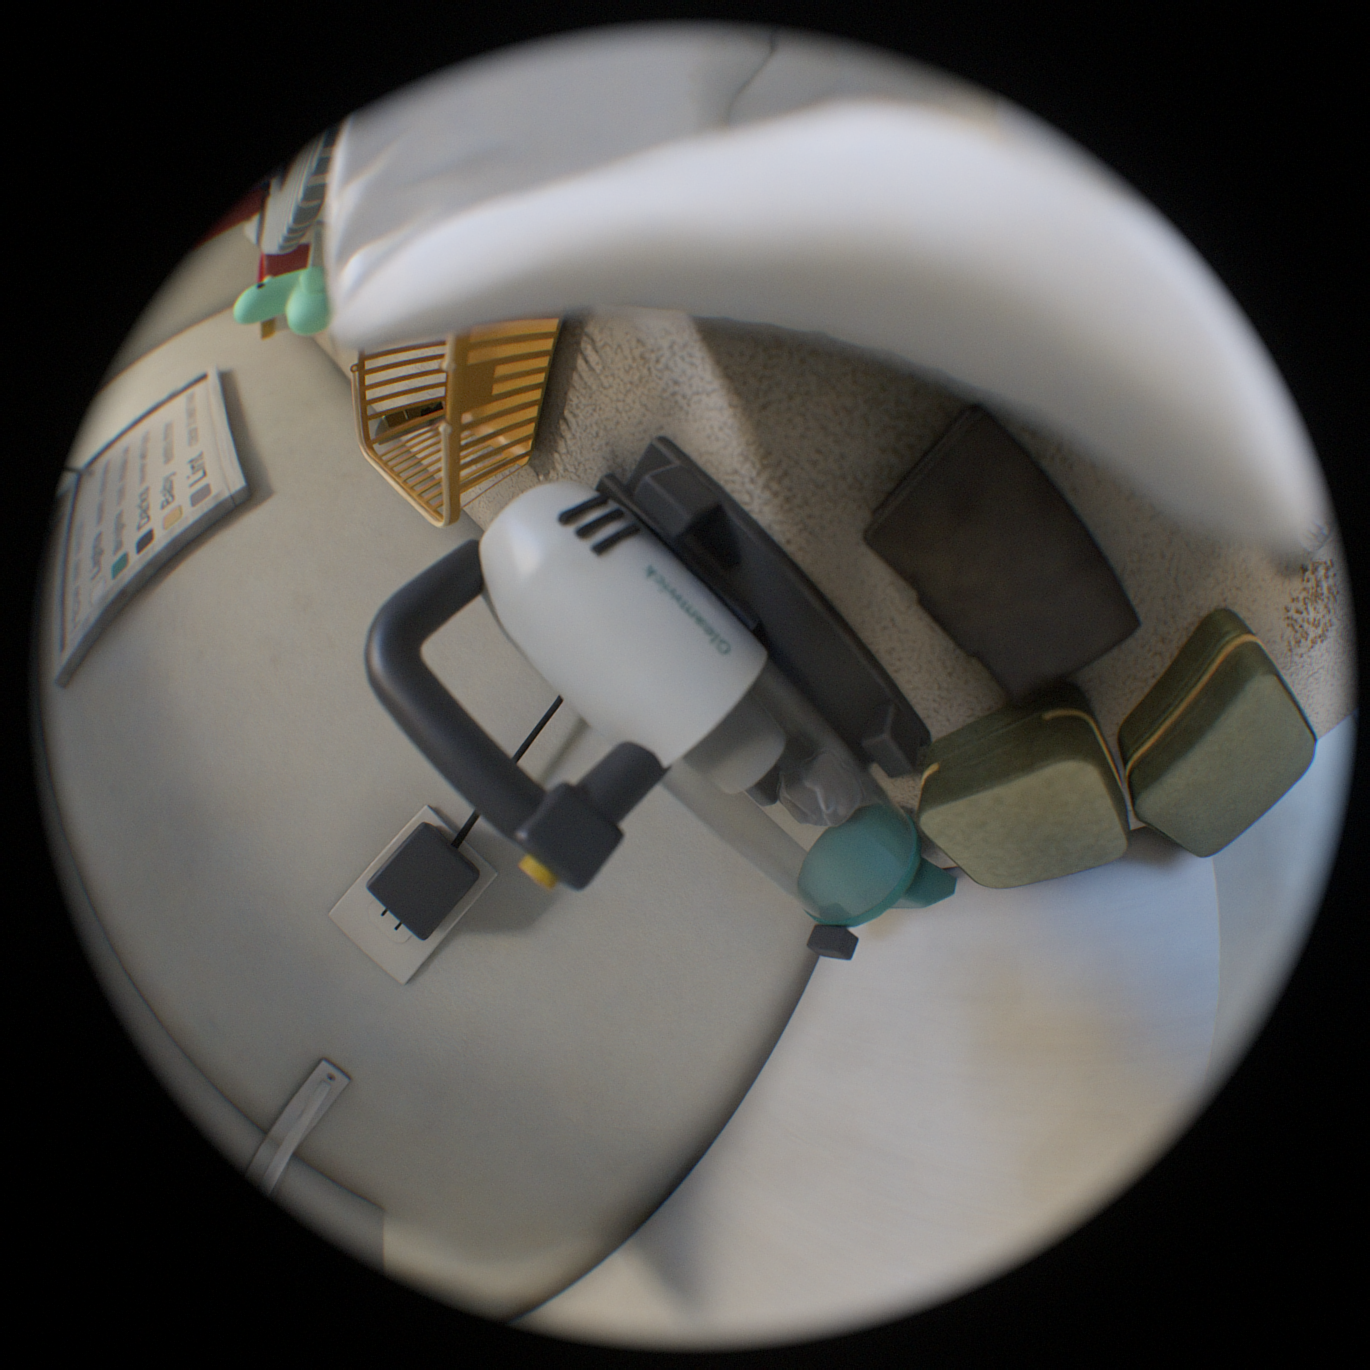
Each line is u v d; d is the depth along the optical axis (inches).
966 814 5.79
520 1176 4.37
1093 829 4.18
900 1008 8.24
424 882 6.81
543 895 9.38
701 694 5.84
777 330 4.34
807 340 4.26
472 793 4.63
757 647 6.74
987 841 5.87
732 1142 6.91
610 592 5.58
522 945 8.48
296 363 8.64
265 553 7.35
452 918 7.70
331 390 9.88
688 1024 9.61
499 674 11.11
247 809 5.41
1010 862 5.83
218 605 5.94
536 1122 5.86
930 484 4.02
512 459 7.44
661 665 5.73
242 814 5.26
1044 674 4.47
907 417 4.34
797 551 6.89
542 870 4.74
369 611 9.31
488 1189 3.53
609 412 6.76
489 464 8.03
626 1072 7.96
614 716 6.08
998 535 3.87
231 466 5.96
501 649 11.42
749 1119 7.57
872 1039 7.93
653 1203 5.19
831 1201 3.37
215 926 3.37
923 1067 5.97
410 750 8.88
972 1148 2.80
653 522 7.21
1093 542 3.03
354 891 6.51
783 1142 6.12
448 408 4.70
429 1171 3.07
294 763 6.75
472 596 5.88
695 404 5.89
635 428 6.78
